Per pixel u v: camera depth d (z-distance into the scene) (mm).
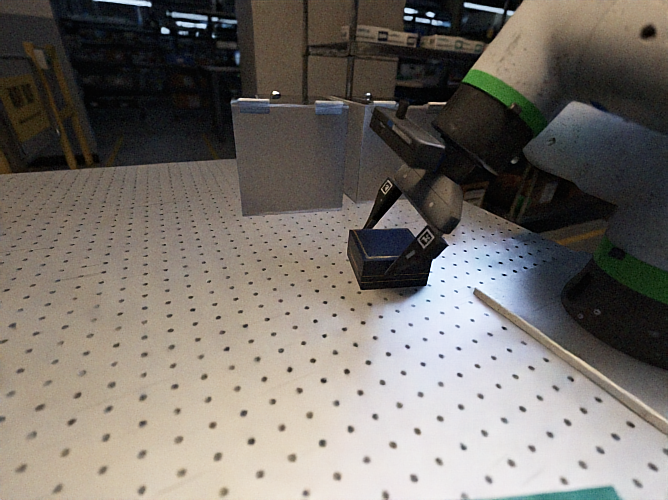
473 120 317
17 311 353
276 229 558
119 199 639
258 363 306
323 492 216
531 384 301
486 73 310
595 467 239
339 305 387
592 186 366
